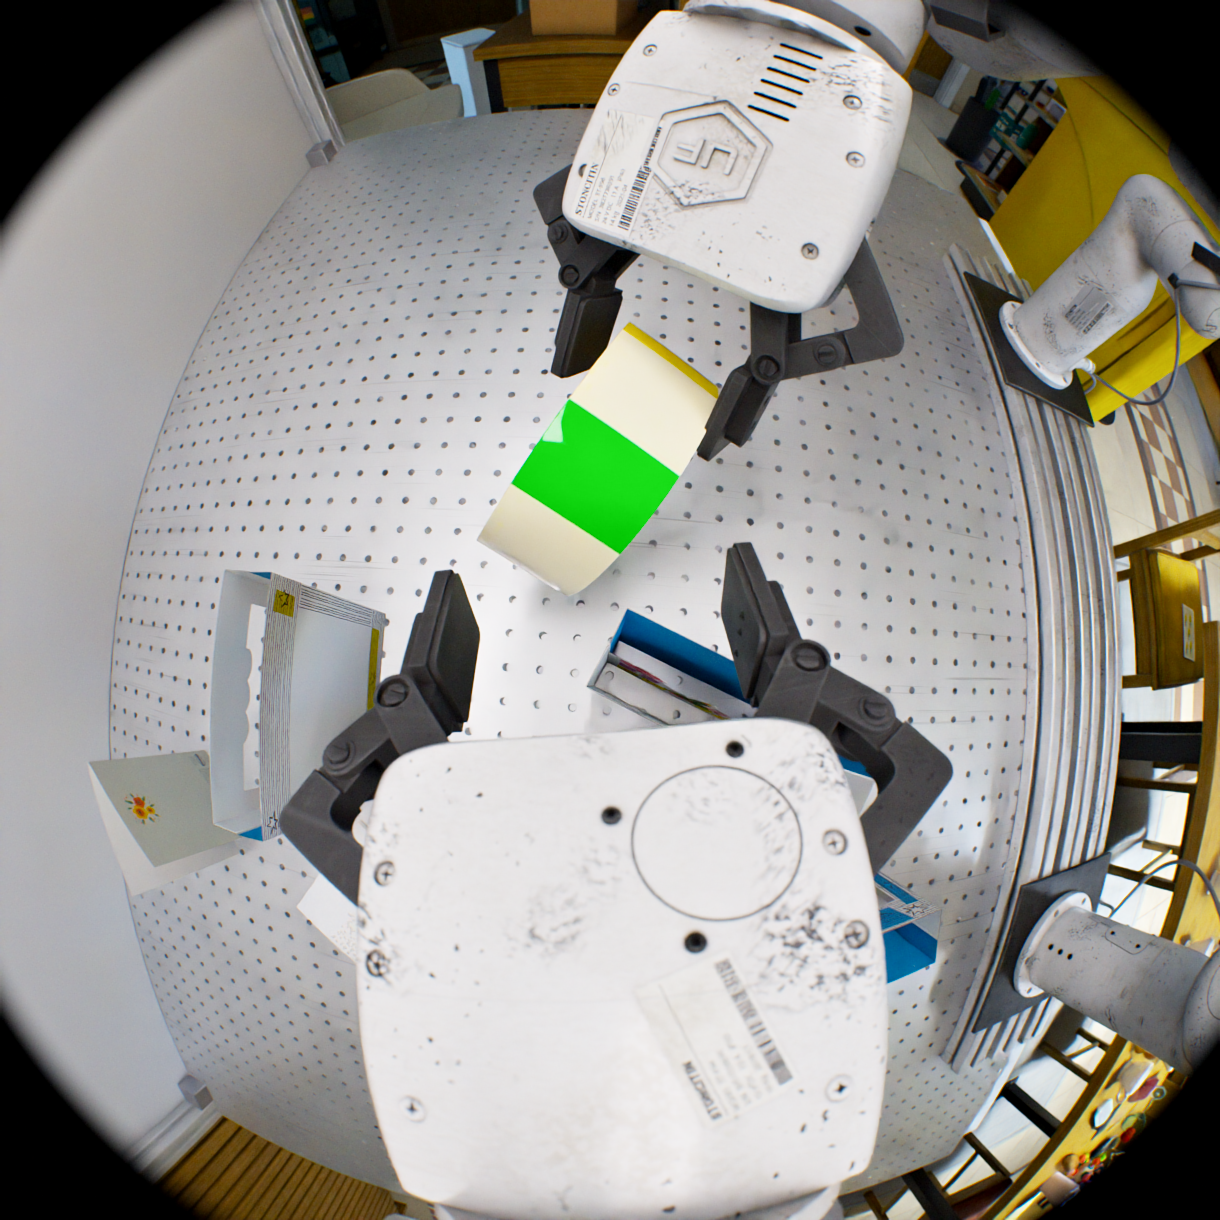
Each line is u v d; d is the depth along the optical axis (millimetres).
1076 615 347
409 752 99
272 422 385
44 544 233
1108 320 245
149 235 237
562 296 408
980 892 346
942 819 352
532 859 77
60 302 160
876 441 396
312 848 93
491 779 90
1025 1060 922
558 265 414
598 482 169
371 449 382
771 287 119
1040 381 370
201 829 260
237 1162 268
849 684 116
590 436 163
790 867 74
